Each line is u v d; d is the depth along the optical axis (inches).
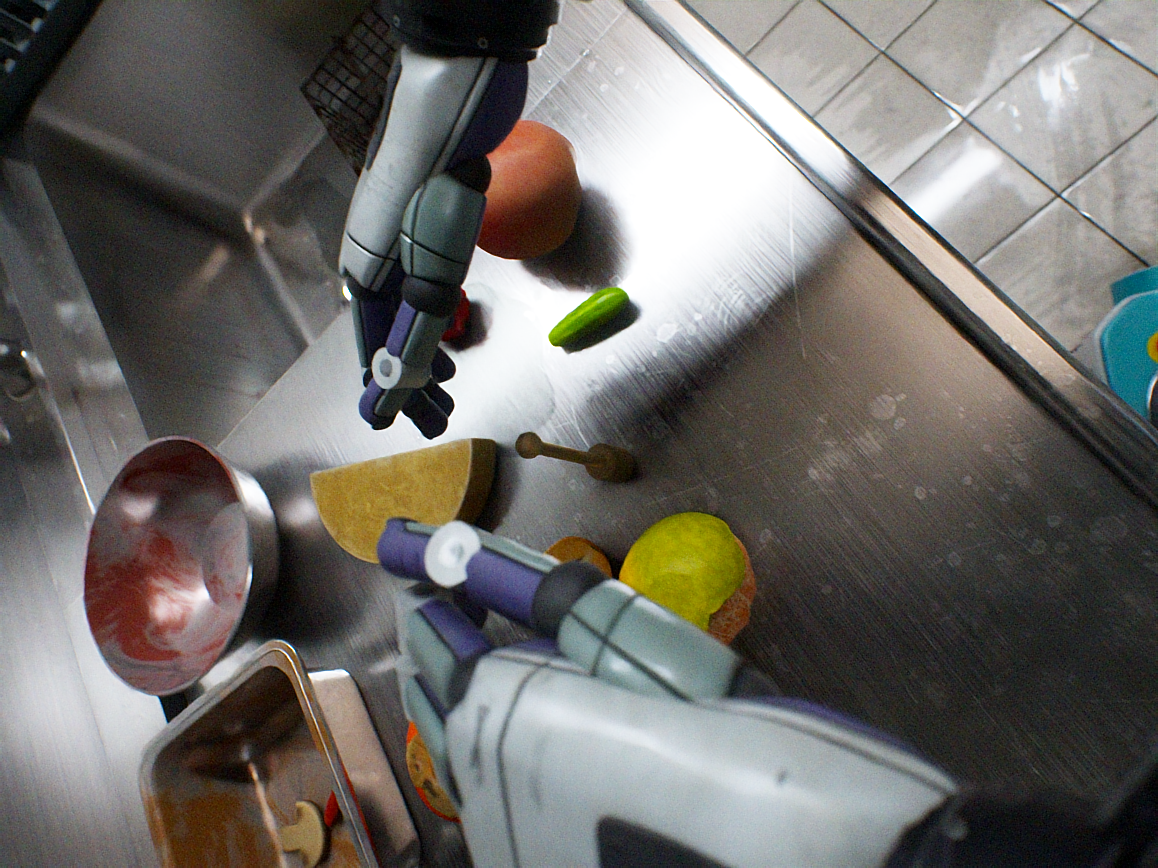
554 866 5.63
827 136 14.56
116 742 22.40
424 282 10.37
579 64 18.08
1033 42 45.24
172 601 21.25
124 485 20.57
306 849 18.22
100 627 20.01
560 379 17.14
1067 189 43.43
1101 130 43.02
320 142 37.44
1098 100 43.30
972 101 46.31
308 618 19.65
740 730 5.03
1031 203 44.09
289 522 20.42
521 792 5.65
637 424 16.13
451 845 16.82
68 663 23.51
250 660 16.90
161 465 20.64
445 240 10.10
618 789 5.16
